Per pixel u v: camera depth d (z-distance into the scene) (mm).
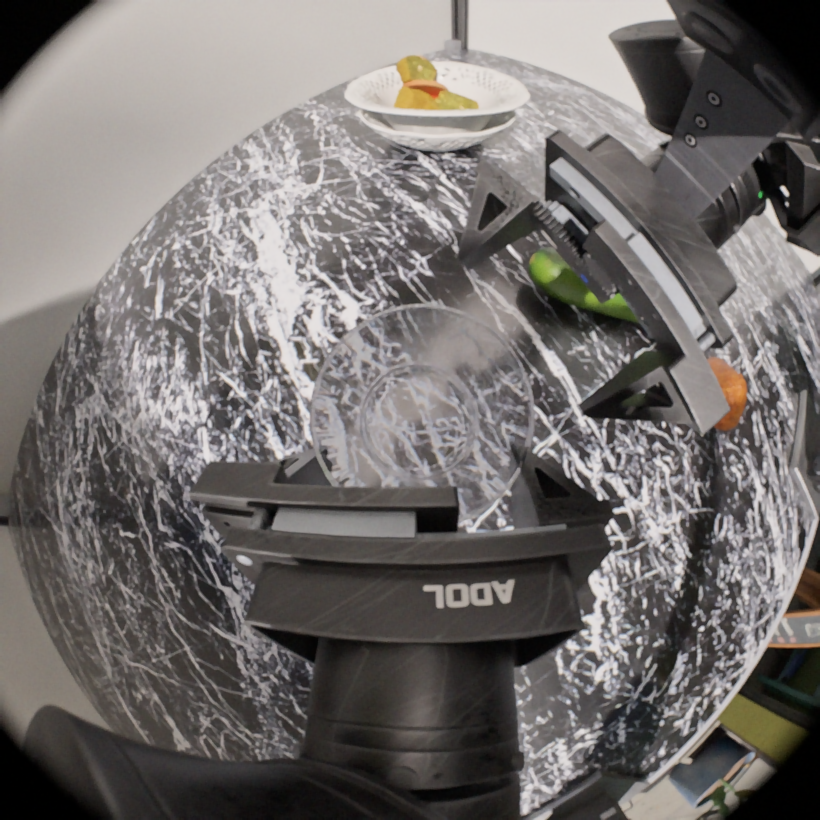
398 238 323
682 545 226
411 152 363
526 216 125
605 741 175
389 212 334
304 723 213
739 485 229
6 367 247
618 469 252
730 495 229
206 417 294
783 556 190
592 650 214
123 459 293
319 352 298
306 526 79
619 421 262
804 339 252
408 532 77
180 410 299
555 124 375
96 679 214
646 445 254
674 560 224
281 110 432
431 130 299
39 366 329
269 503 84
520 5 285
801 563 177
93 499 285
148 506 277
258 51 273
